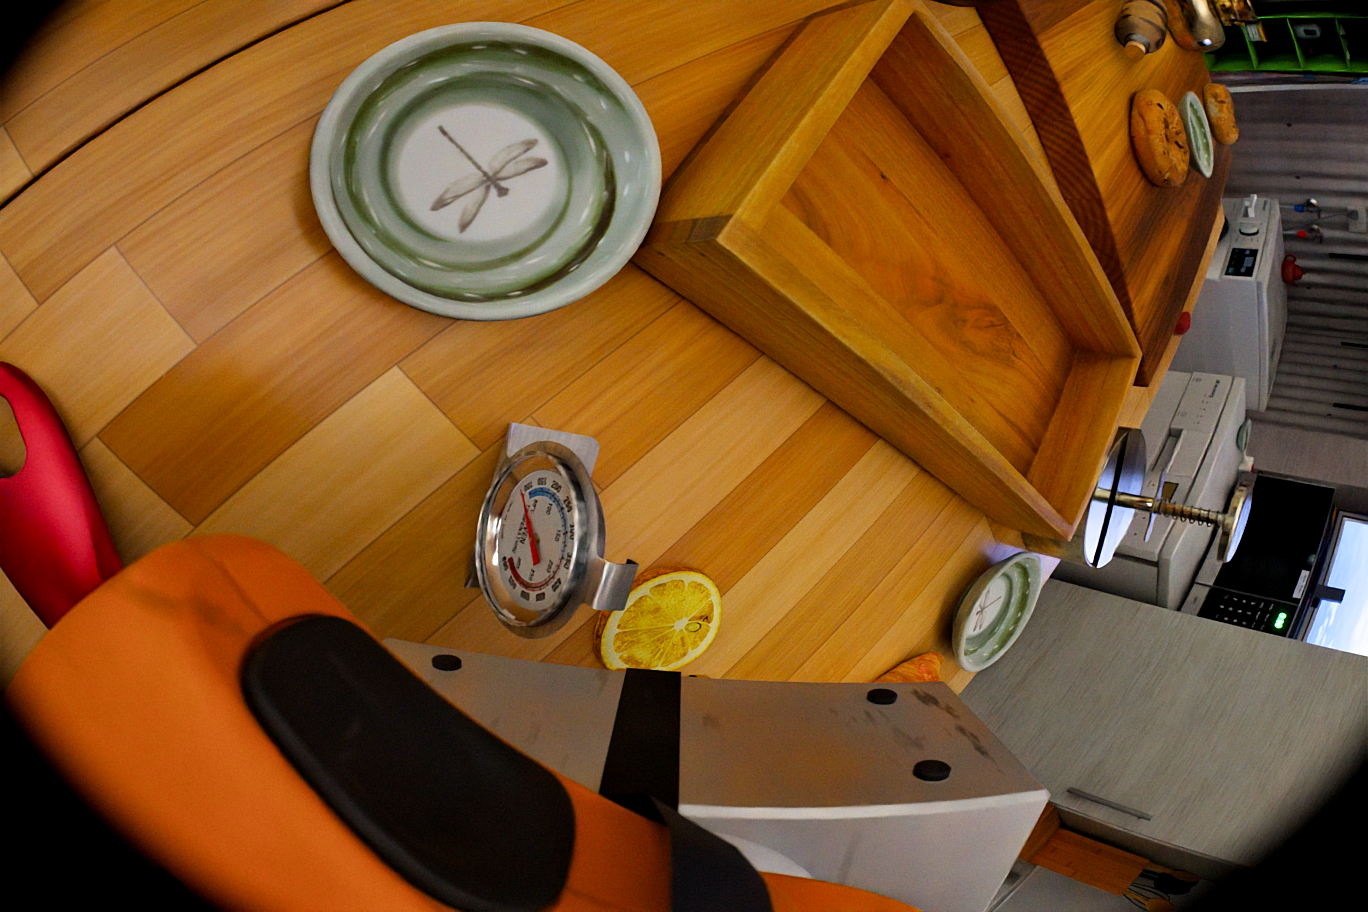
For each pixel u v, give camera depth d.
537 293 0.179
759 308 0.206
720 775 0.090
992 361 0.338
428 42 0.144
